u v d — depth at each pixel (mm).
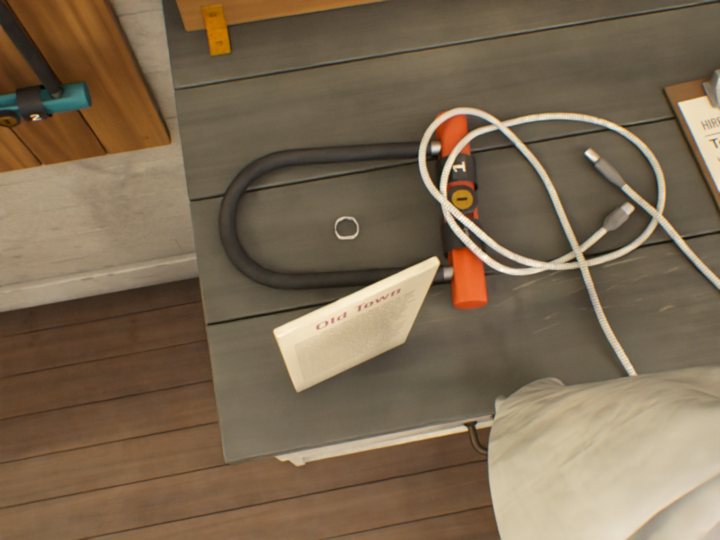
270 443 563
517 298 600
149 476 1420
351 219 620
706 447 296
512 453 406
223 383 577
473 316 595
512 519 377
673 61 671
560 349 587
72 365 1488
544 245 615
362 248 613
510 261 610
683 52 674
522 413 434
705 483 323
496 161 639
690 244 615
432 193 585
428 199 628
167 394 1471
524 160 639
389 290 391
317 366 506
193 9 648
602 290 602
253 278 592
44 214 1150
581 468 349
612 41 678
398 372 581
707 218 623
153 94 891
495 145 644
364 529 1391
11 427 1449
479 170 636
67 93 750
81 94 752
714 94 652
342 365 551
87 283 1451
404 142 622
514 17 686
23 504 1404
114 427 1450
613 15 687
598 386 396
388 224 620
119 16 746
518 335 590
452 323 593
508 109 655
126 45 767
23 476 1420
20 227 1179
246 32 680
